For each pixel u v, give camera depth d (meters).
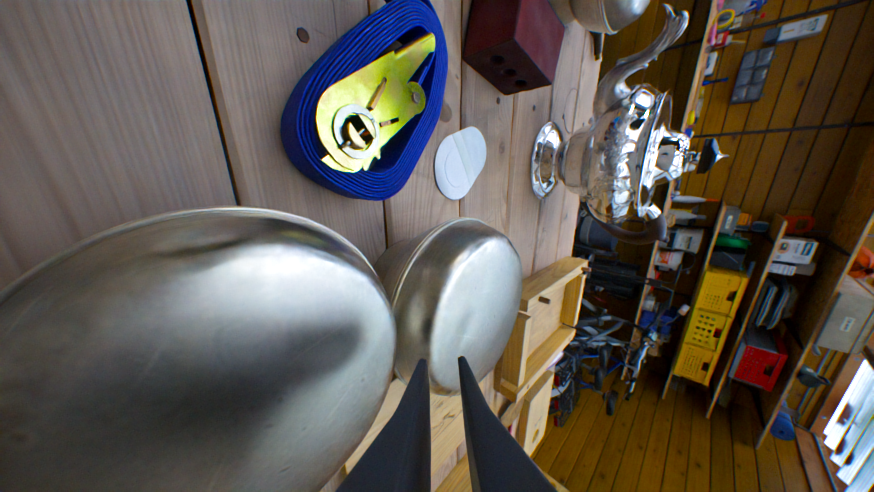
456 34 0.220
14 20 0.088
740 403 2.646
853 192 1.887
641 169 0.261
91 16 0.098
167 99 0.115
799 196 2.116
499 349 0.200
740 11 2.061
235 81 0.130
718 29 1.932
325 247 0.094
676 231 2.640
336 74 0.129
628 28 2.598
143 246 0.067
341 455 0.112
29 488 0.055
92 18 0.098
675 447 2.274
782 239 1.960
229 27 0.124
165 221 0.078
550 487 0.052
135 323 0.061
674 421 2.503
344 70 0.131
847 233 1.811
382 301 0.112
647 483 2.024
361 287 0.103
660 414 2.577
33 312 0.055
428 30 0.160
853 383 2.168
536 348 0.487
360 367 0.108
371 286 0.107
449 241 0.155
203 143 0.126
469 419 0.072
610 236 2.794
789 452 2.212
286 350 0.084
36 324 0.054
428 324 0.139
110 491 0.063
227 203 0.137
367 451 0.065
